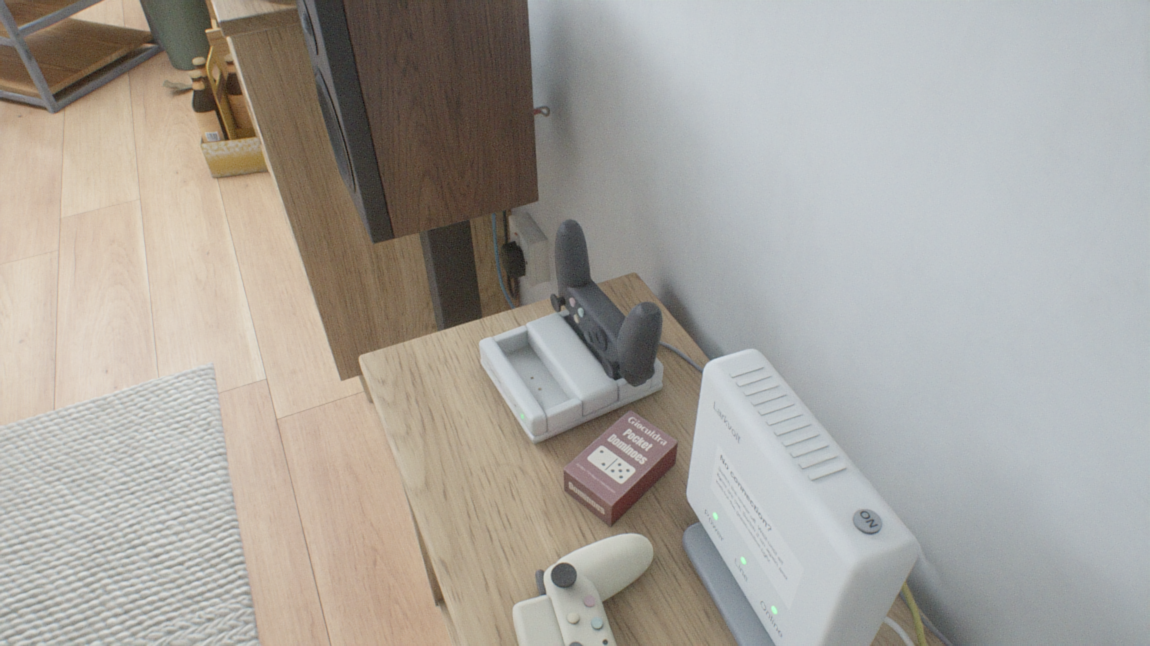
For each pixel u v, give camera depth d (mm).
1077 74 372
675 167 762
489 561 601
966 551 546
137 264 1880
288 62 1022
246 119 2151
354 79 799
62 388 1587
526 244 1199
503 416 707
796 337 658
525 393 679
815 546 443
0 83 2459
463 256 1071
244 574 1274
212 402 1545
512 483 653
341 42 771
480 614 571
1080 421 429
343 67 787
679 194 770
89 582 1262
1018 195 423
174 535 1330
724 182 688
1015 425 473
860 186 534
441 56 823
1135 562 423
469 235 1053
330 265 1239
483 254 1354
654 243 856
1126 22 345
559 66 956
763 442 472
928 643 552
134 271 1861
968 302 478
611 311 698
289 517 1360
